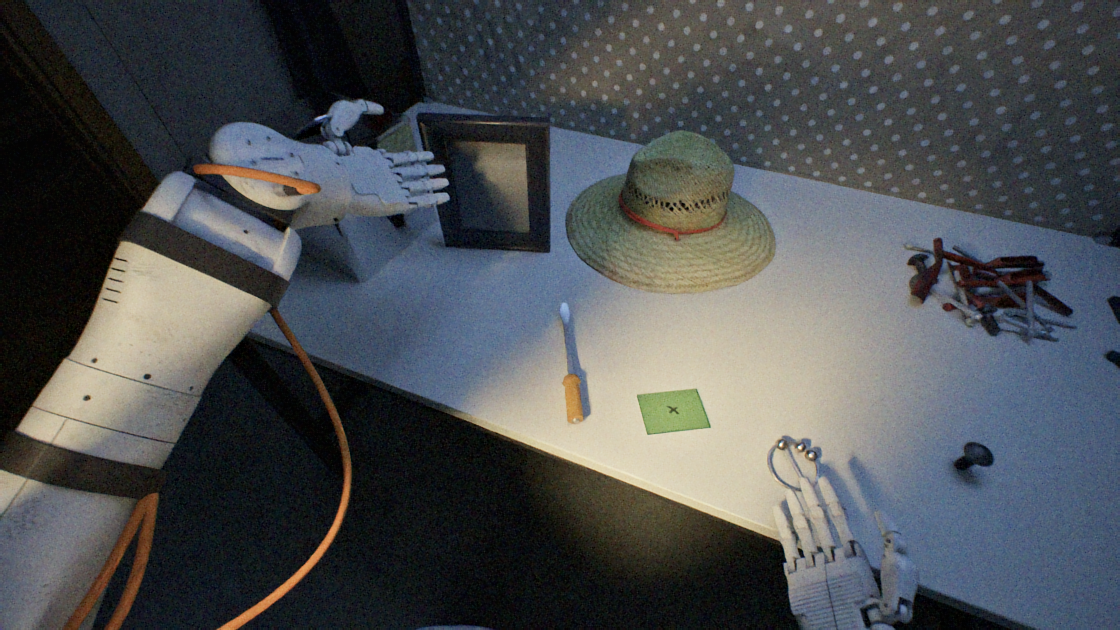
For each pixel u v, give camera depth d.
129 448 0.303
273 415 1.461
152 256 0.311
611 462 0.594
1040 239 0.893
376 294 0.781
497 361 0.694
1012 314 0.755
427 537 1.232
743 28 0.868
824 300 0.782
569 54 1.020
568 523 1.259
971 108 0.827
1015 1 0.714
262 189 0.368
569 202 0.954
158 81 1.175
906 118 0.873
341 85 1.524
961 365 0.698
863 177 0.975
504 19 1.019
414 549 1.213
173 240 0.316
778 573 1.185
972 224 0.921
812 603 0.434
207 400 1.493
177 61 1.202
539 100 1.124
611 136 1.121
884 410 0.647
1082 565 0.522
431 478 1.335
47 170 2.332
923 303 0.780
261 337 0.726
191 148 1.292
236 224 0.351
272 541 1.222
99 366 0.299
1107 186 0.834
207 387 1.524
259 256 0.359
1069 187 0.856
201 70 1.261
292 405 1.073
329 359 0.693
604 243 0.838
